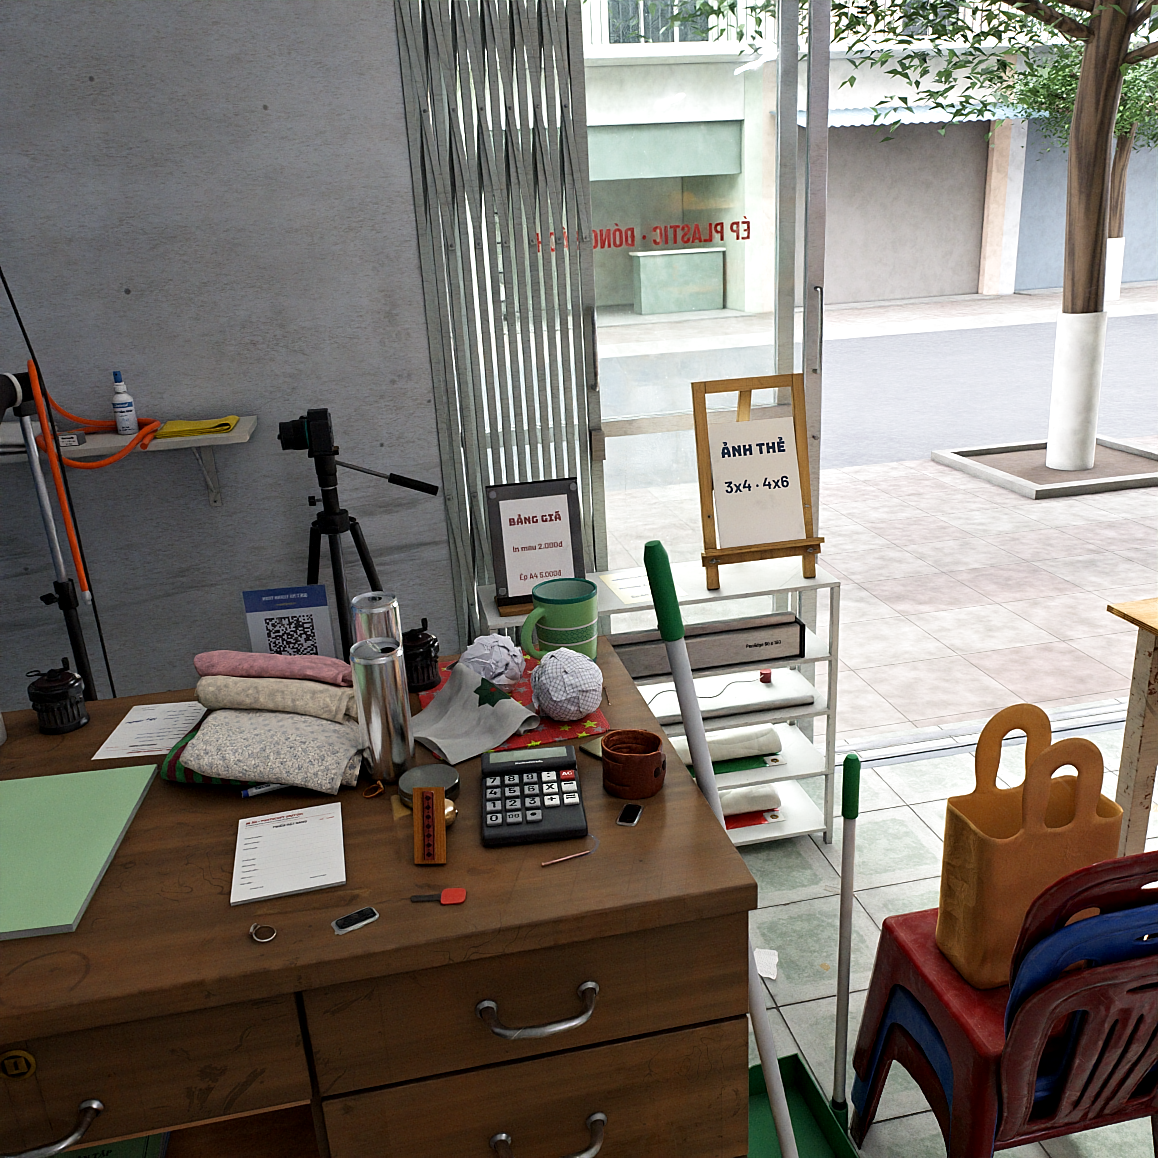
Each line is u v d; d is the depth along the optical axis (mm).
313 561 2265
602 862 982
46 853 1034
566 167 2228
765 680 2565
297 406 2279
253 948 890
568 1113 1003
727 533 2265
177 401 2225
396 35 2086
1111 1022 1237
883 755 2927
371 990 912
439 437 2359
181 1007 859
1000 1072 1275
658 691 2557
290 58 2062
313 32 2056
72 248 2092
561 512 2231
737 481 2268
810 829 2512
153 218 2104
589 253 2296
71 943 910
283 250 2172
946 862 1456
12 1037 837
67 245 2088
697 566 2460
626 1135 1027
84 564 2034
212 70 2042
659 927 953
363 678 1097
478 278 2265
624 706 1297
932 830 2569
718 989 991
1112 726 3013
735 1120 1050
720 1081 1029
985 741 1427
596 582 2390
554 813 1039
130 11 1983
